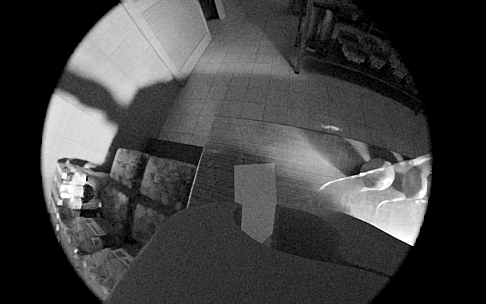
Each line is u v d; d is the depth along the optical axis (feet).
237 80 4.254
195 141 3.874
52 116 1.065
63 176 1.034
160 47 2.965
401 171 0.532
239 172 0.728
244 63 4.460
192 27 3.862
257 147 0.752
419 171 0.382
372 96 3.261
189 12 3.326
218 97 4.175
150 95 3.456
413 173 0.413
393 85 2.490
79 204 1.265
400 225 0.449
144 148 3.726
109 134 2.486
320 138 0.701
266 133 0.764
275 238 0.273
